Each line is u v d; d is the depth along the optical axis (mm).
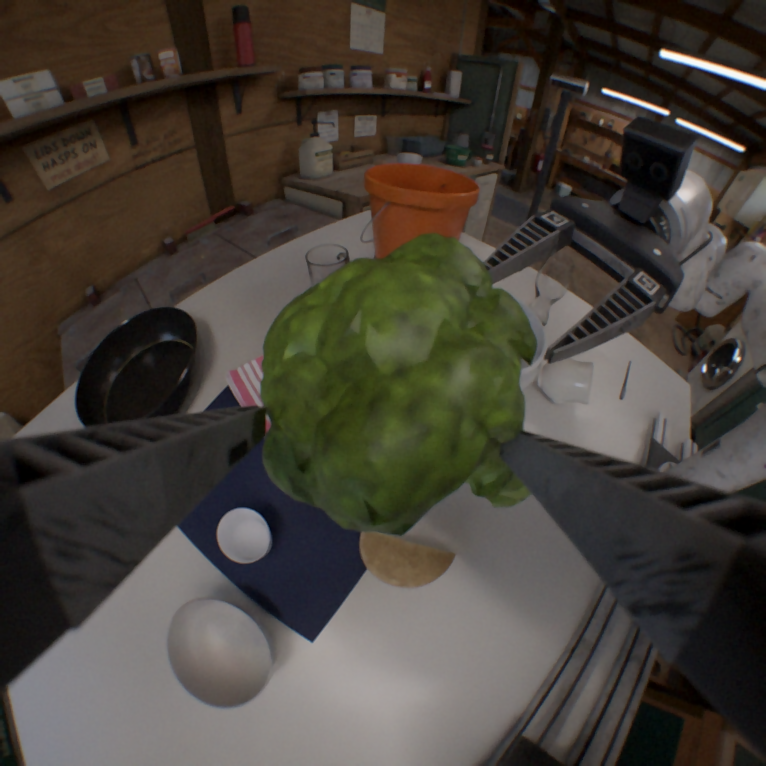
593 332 134
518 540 403
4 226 489
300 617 324
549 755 165
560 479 60
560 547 389
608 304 137
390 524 76
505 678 266
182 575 336
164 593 312
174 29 511
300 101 1104
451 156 1610
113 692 197
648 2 931
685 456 439
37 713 145
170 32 510
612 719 182
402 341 79
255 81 876
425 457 69
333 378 91
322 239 900
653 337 2151
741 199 1757
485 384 73
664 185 110
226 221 1276
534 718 207
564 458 60
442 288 85
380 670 283
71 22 311
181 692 223
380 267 86
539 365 422
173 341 617
